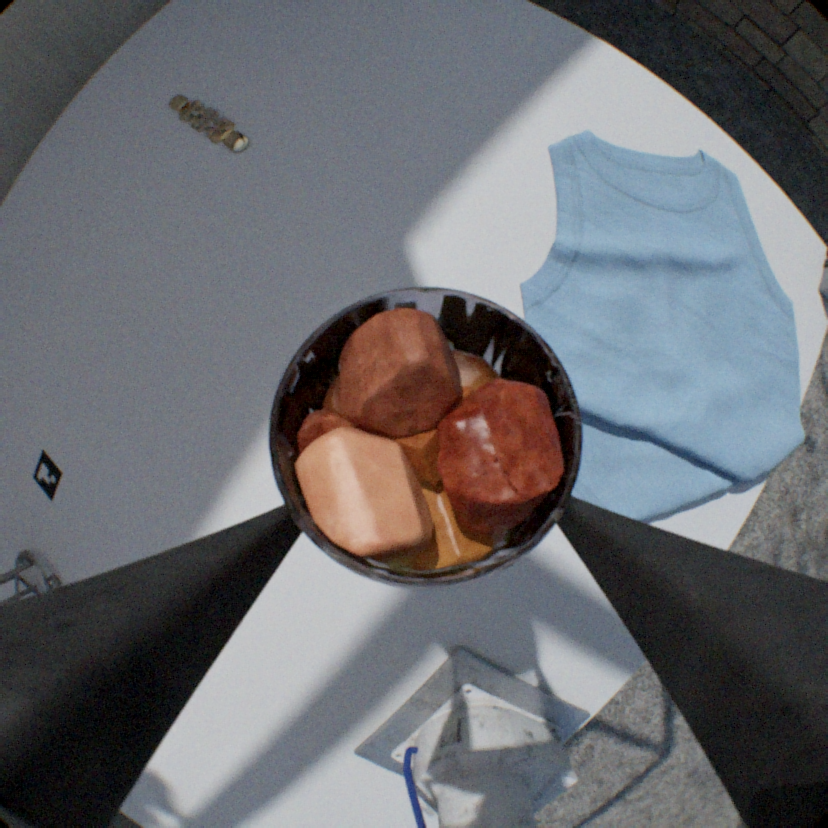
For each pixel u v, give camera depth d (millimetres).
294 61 360
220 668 381
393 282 367
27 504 380
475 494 115
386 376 122
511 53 356
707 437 342
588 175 358
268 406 371
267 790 387
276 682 380
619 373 359
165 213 367
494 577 373
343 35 358
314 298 368
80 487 378
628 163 357
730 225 356
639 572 67
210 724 385
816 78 815
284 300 368
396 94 360
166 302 370
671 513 369
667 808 1289
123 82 362
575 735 1273
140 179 366
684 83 1184
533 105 358
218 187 366
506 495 113
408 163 363
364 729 381
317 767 384
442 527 135
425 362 119
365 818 387
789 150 1179
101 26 393
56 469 377
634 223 359
